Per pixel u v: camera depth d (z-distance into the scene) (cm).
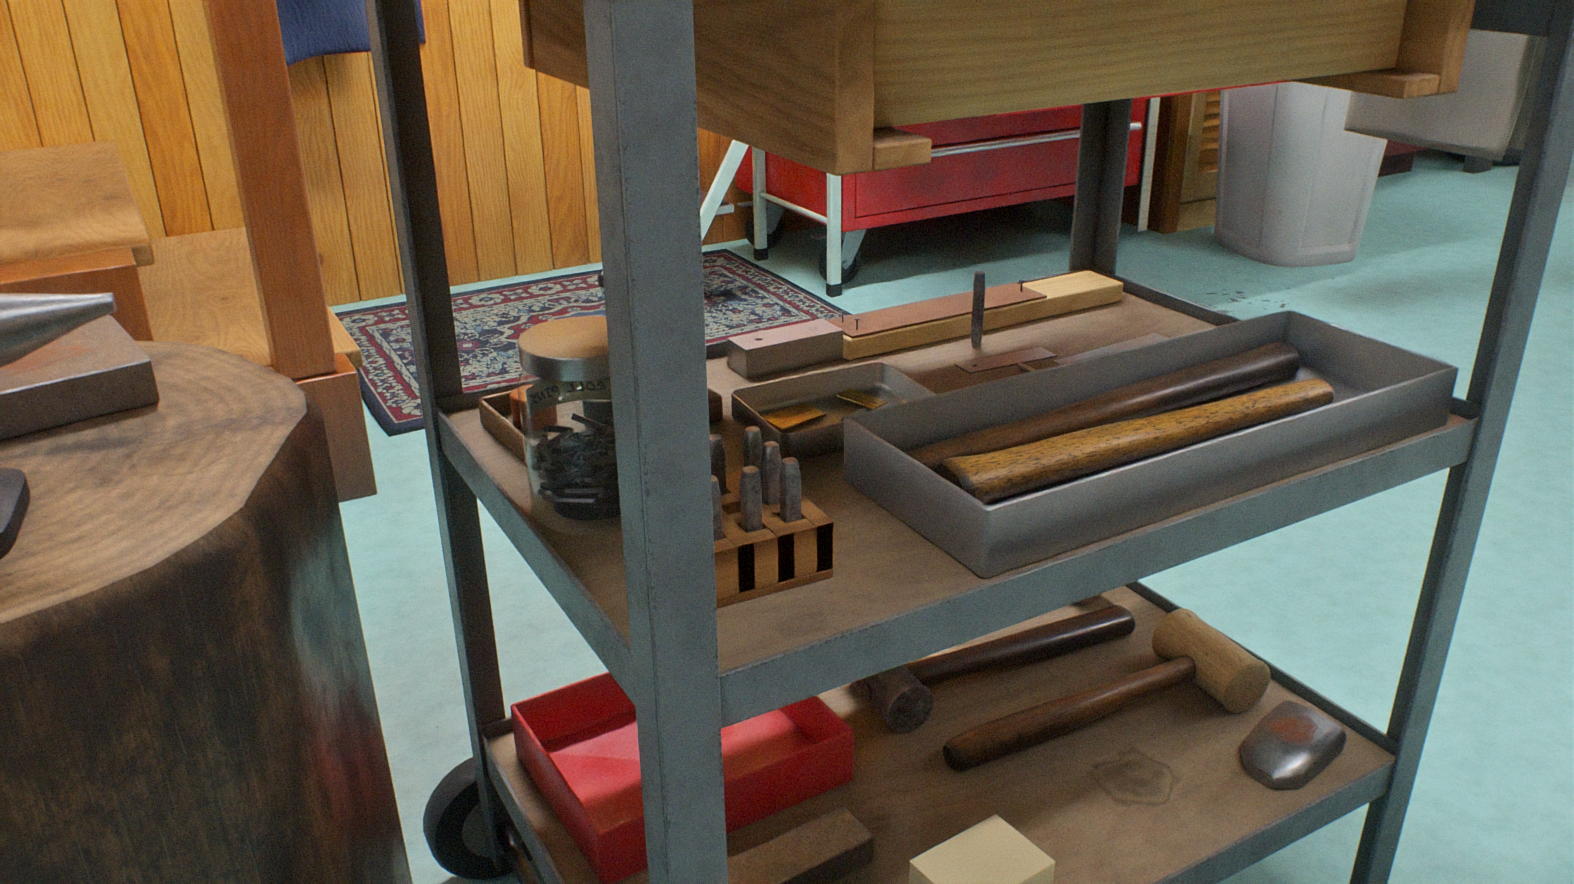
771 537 66.9
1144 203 303.6
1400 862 113.0
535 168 278.2
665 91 46.9
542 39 83.4
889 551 72.5
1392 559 163.0
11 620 46.4
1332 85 75.7
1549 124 77.0
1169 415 83.6
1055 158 284.5
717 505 66.1
